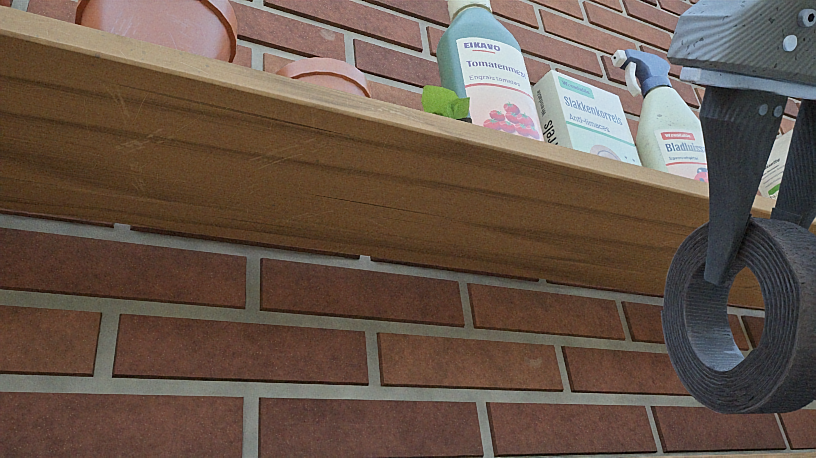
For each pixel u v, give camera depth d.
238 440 0.487
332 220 0.532
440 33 0.855
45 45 0.339
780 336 0.244
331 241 0.564
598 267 0.677
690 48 0.233
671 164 0.710
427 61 0.815
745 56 0.222
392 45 0.804
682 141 0.727
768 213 0.606
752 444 0.749
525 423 0.616
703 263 0.288
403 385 0.578
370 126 0.428
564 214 0.565
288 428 0.510
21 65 0.349
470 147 0.461
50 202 0.467
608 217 0.578
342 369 0.555
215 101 0.391
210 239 0.561
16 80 0.359
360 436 0.534
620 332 0.738
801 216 0.270
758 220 0.263
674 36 0.242
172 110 0.394
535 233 0.591
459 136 0.453
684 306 0.298
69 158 0.424
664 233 0.620
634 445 0.665
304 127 0.421
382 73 0.765
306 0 0.762
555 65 0.956
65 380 0.457
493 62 0.618
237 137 0.423
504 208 0.544
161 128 0.407
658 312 0.785
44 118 0.388
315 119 0.415
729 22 0.220
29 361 0.449
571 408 0.650
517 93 0.610
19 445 0.422
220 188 0.474
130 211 0.488
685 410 0.725
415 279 0.638
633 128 0.965
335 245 0.571
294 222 0.529
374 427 0.544
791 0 0.221
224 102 0.392
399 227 0.554
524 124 0.592
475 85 0.599
